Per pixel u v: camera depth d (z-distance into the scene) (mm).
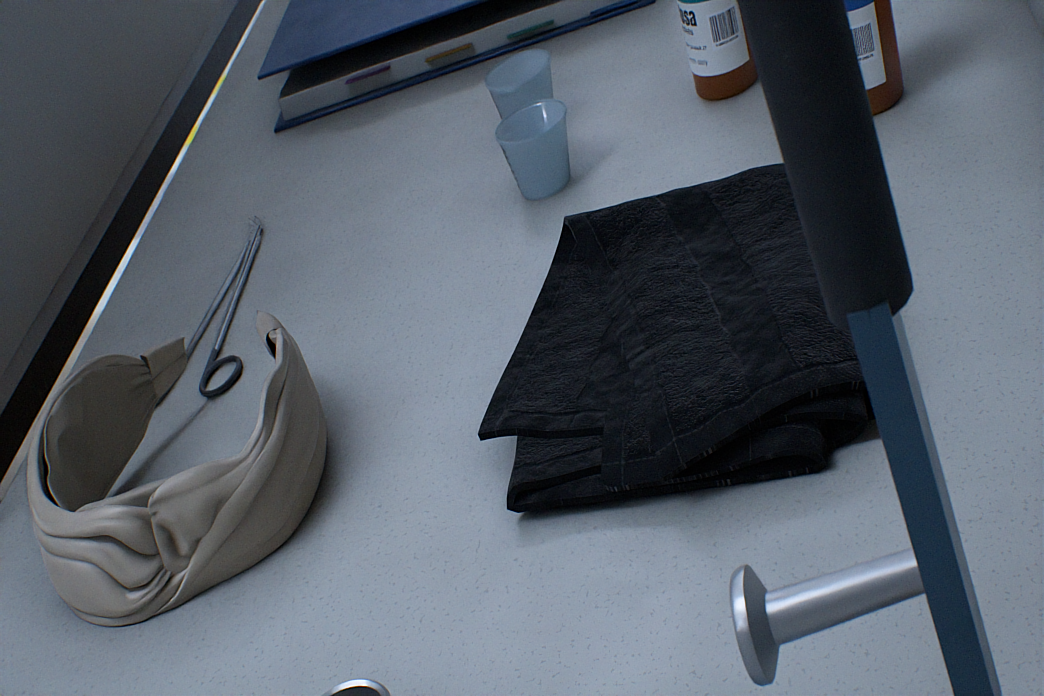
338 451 778
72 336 1206
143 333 958
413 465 746
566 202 903
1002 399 638
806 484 638
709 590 608
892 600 410
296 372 760
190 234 1053
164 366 835
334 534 723
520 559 663
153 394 832
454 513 704
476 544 681
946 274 719
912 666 544
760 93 928
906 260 373
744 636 414
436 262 900
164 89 1410
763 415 640
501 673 612
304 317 902
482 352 805
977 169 781
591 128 969
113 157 1289
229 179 1105
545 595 639
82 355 963
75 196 1214
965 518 591
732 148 886
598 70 1035
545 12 1105
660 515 654
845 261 366
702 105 942
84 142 1244
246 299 947
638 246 772
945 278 717
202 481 706
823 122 353
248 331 913
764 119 900
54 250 1169
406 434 769
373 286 903
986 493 598
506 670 612
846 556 597
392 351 837
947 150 805
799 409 640
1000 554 571
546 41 1105
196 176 1131
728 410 647
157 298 991
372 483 746
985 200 756
